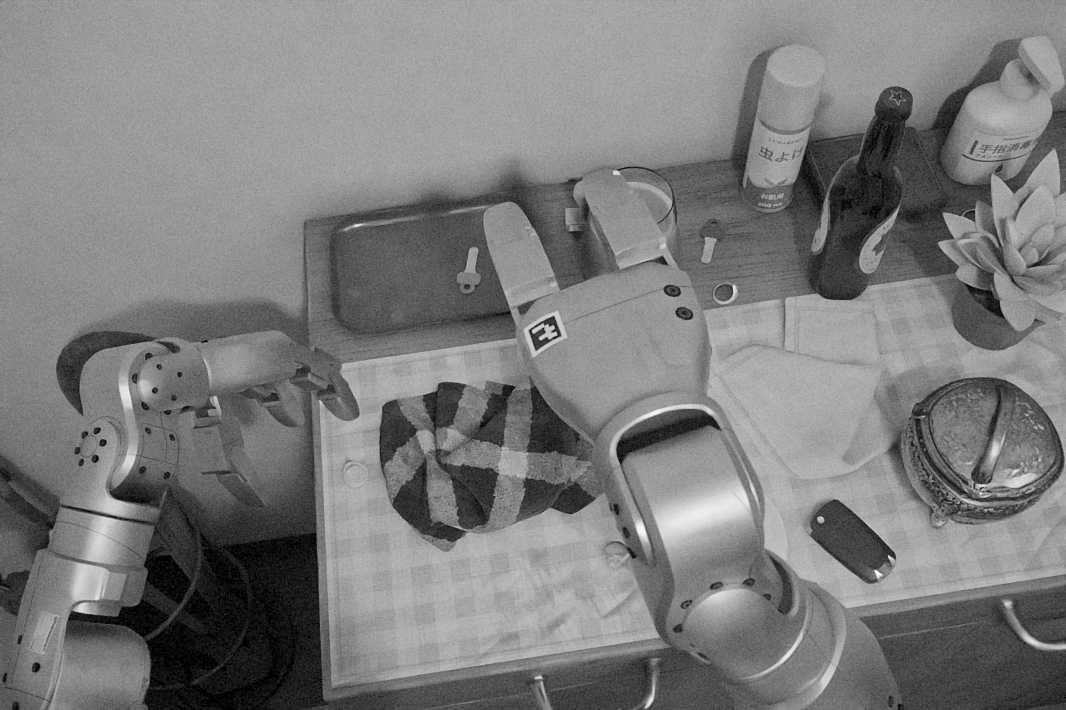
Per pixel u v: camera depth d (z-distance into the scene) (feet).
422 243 3.116
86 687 1.972
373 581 2.620
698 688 3.204
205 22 2.512
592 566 2.610
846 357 2.851
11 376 3.788
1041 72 2.708
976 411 2.437
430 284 3.042
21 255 3.188
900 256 3.023
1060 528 2.598
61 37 2.490
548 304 1.560
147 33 2.516
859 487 2.677
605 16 2.677
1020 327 2.502
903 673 3.510
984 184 3.121
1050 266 2.486
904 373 2.832
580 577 2.598
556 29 2.692
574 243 3.104
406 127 2.934
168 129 2.808
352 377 2.913
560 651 2.510
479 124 2.966
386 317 2.993
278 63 2.659
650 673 2.705
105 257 3.256
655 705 3.364
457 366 2.914
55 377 3.838
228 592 4.485
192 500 4.997
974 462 2.385
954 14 2.851
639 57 2.823
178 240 3.234
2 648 4.209
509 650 2.517
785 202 3.104
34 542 4.610
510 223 1.764
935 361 2.846
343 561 2.649
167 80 2.656
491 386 2.855
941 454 2.417
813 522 2.586
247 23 2.533
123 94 2.676
